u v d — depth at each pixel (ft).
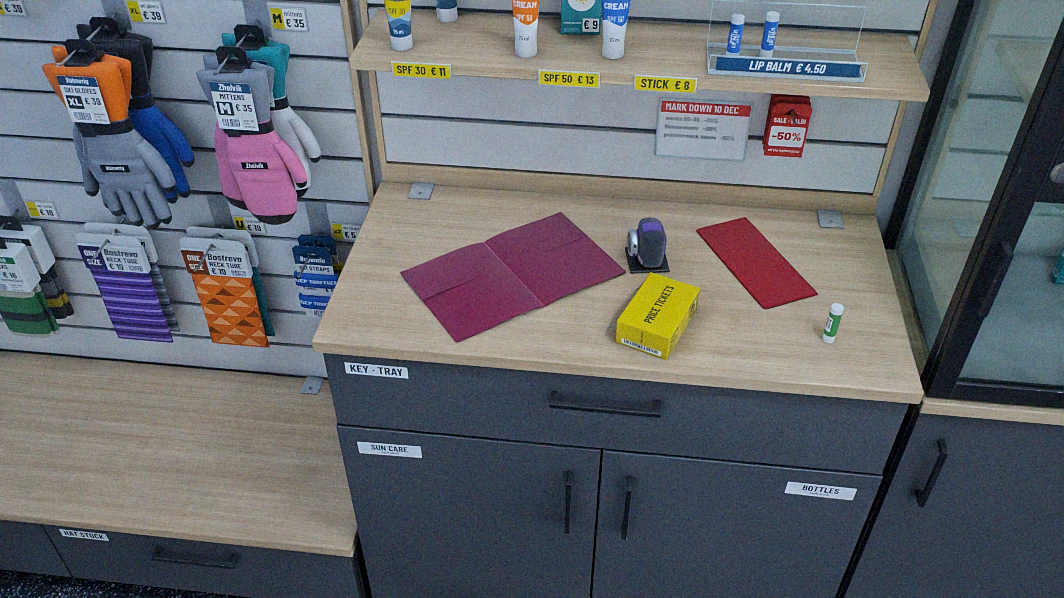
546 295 4.863
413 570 5.968
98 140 5.094
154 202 5.354
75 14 5.202
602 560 5.635
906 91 4.272
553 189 5.585
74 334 6.987
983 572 5.467
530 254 5.112
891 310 4.791
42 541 6.298
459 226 5.345
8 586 6.760
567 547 5.589
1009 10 4.522
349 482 5.425
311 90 5.339
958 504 5.093
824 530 5.177
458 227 5.338
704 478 5.007
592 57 4.519
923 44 4.713
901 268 5.359
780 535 5.256
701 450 4.860
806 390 4.433
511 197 5.563
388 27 4.775
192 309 6.653
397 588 6.138
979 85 4.792
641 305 4.601
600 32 4.726
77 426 6.622
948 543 5.328
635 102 5.137
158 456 6.415
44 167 5.957
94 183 5.492
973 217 5.317
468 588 6.030
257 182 5.186
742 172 5.349
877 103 4.966
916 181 5.167
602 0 4.349
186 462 6.374
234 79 4.773
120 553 6.277
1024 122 3.685
